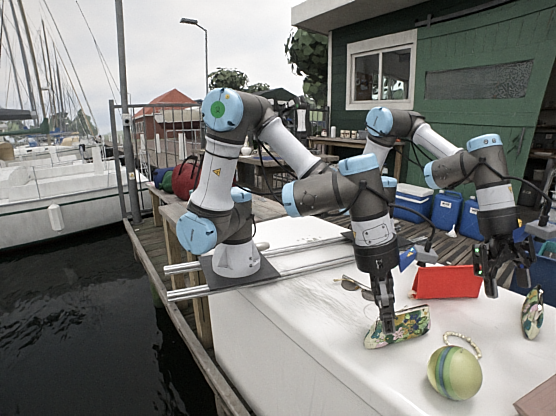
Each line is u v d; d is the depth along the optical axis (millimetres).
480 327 497
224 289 658
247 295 716
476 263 442
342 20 3442
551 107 4216
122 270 3990
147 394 2009
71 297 3237
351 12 3151
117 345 2515
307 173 532
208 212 523
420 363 427
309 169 529
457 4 2431
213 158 494
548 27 1930
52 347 2398
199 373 2261
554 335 461
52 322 2749
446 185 528
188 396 2023
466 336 477
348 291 658
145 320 2921
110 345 2505
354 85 3817
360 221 416
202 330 1193
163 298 1522
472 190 2682
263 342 732
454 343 463
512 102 2211
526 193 3542
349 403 478
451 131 2751
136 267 4097
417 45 2827
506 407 336
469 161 461
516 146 2255
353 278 716
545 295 805
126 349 2475
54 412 1785
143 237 2543
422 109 2976
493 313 535
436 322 526
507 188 420
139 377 2167
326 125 4316
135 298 3317
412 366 423
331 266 767
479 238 2381
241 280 664
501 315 526
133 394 1996
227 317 924
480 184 449
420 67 2868
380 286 414
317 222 1145
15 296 3167
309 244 883
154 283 1778
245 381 914
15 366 2151
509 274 1772
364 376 418
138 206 2861
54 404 1844
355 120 3893
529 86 2087
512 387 364
